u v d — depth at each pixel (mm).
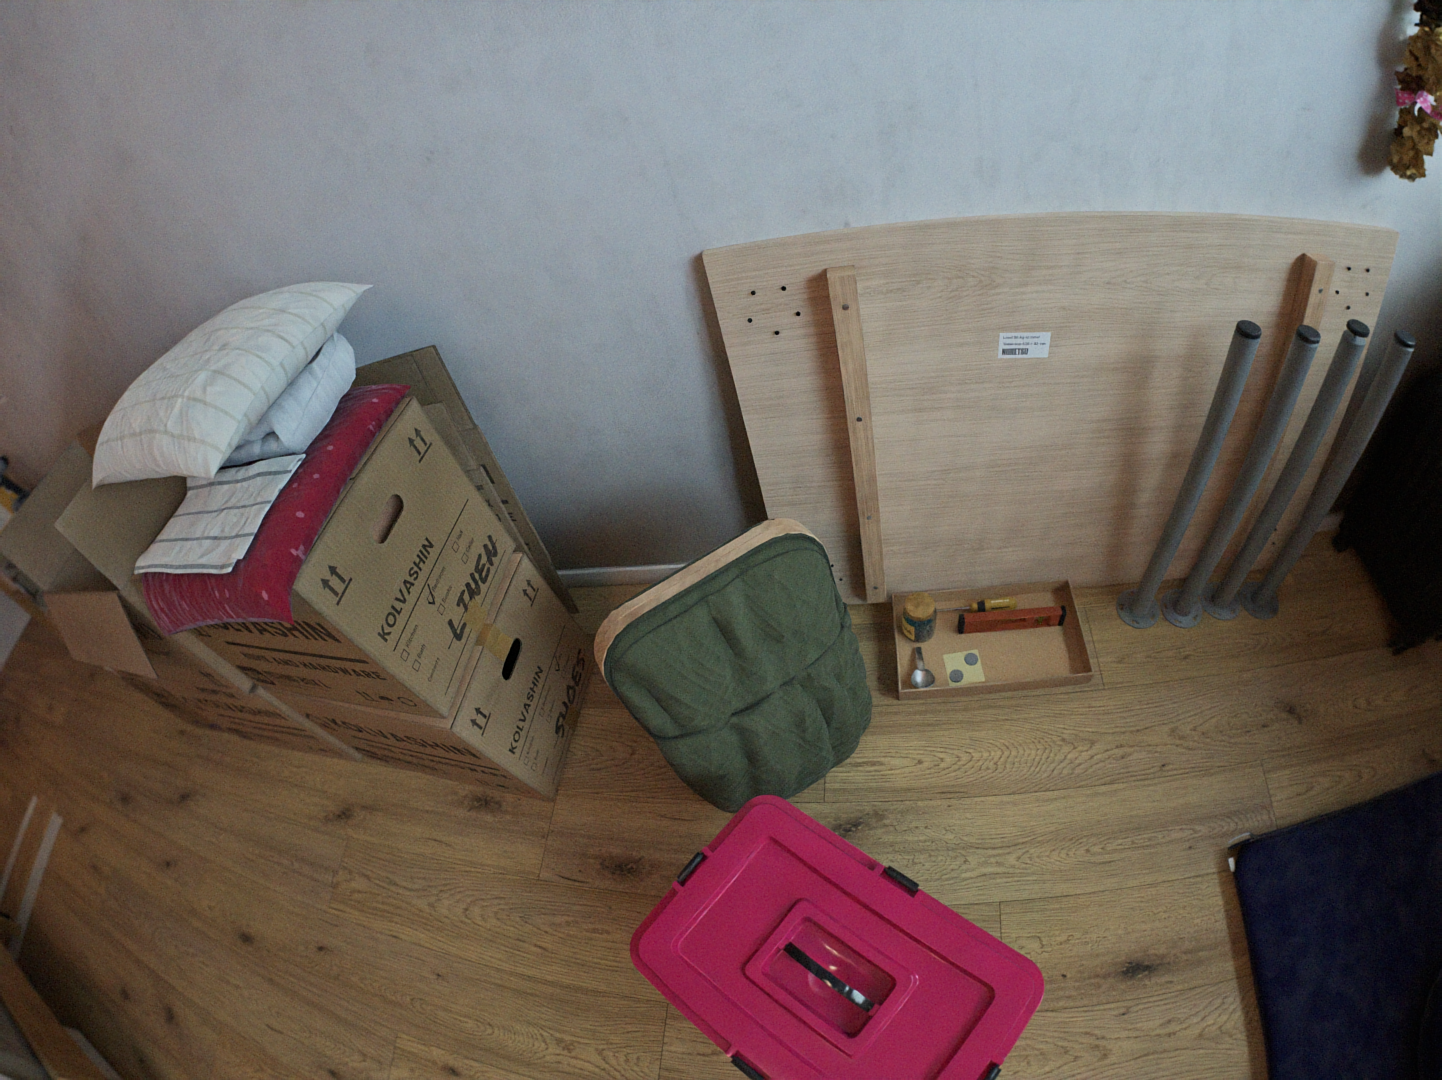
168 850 1270
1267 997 613
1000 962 615
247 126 698
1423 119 431
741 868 783
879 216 814
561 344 1037
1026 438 1019
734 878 777
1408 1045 431
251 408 622
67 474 1027
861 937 688
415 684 886
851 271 830
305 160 758
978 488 1110
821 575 941
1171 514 970
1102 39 563
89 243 822
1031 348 900
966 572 1269
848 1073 576
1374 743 825
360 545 794
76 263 854
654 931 736
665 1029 877
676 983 684
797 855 772
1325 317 738
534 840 1167
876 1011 616
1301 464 804
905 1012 613
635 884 1071
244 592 635
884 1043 592
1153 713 1040
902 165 751
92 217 776
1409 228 599
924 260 830
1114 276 791
